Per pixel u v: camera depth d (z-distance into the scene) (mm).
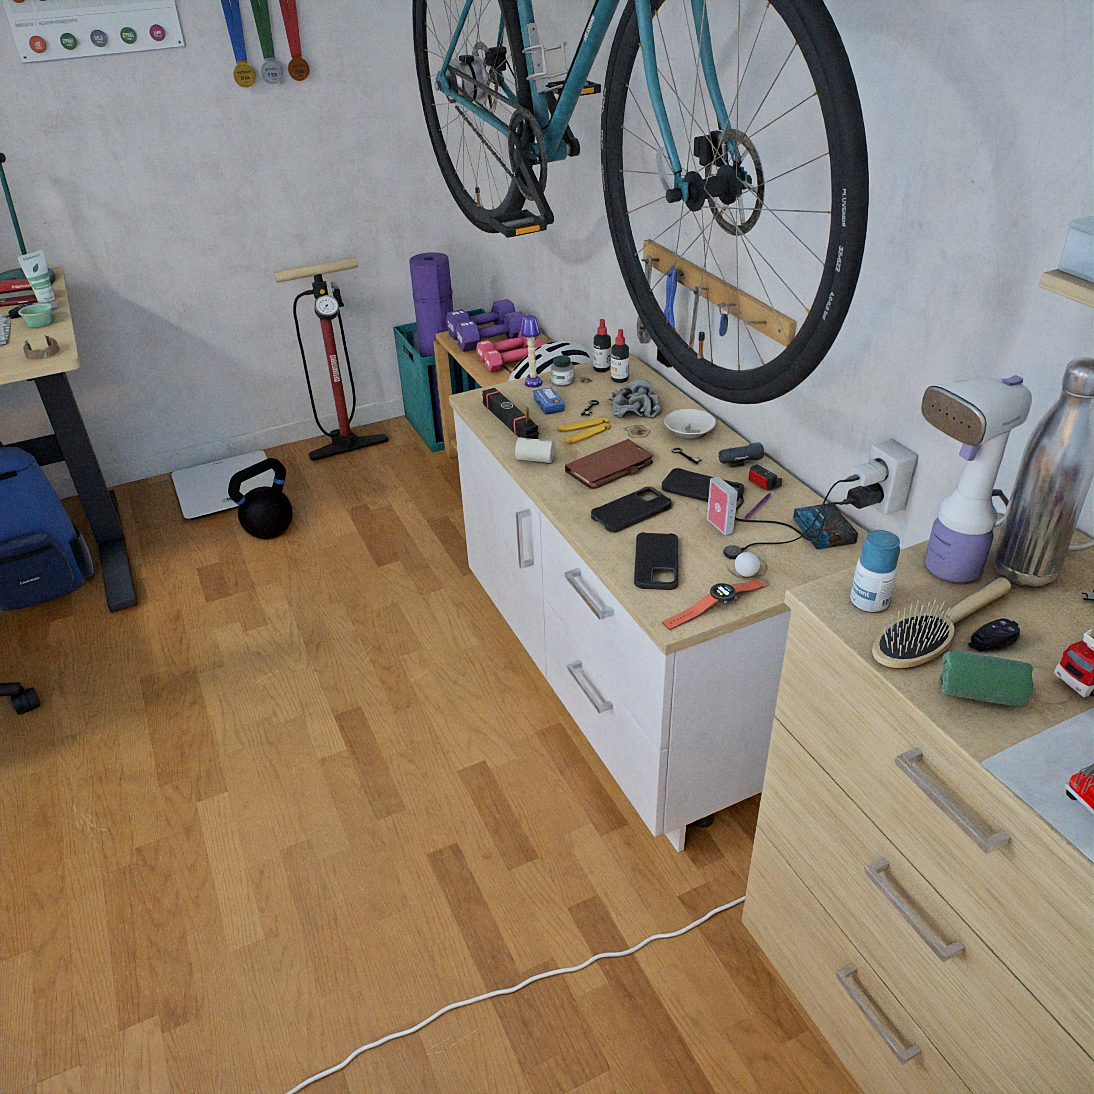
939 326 1473
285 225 2866
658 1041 1582
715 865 1851
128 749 2144
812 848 1382
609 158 1716
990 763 997
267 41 2569
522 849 1895
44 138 2487
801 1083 1522
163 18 2454
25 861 1911
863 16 1439
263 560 2704
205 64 2556
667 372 2280
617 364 2216
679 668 1562
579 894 1809
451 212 3068
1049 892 967
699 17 1453
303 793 2027
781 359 1430
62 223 2608
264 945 1746
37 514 2458
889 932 1258
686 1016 1615
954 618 1161
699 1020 1608
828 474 1826
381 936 1753
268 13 2538
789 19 1207
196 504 2908
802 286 1742
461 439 2245
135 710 2242
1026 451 1146
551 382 2255
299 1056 1582
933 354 1500
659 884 1821
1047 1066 1045
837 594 1228
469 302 3265
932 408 1116
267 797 2021
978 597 1180
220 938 1760
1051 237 1256
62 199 2578
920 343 1518
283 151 2754
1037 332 1316
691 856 1869
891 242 1514
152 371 2925
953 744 1023
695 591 1611
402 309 3172
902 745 1121
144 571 2681
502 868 1861
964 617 1172
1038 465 1128
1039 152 1238
